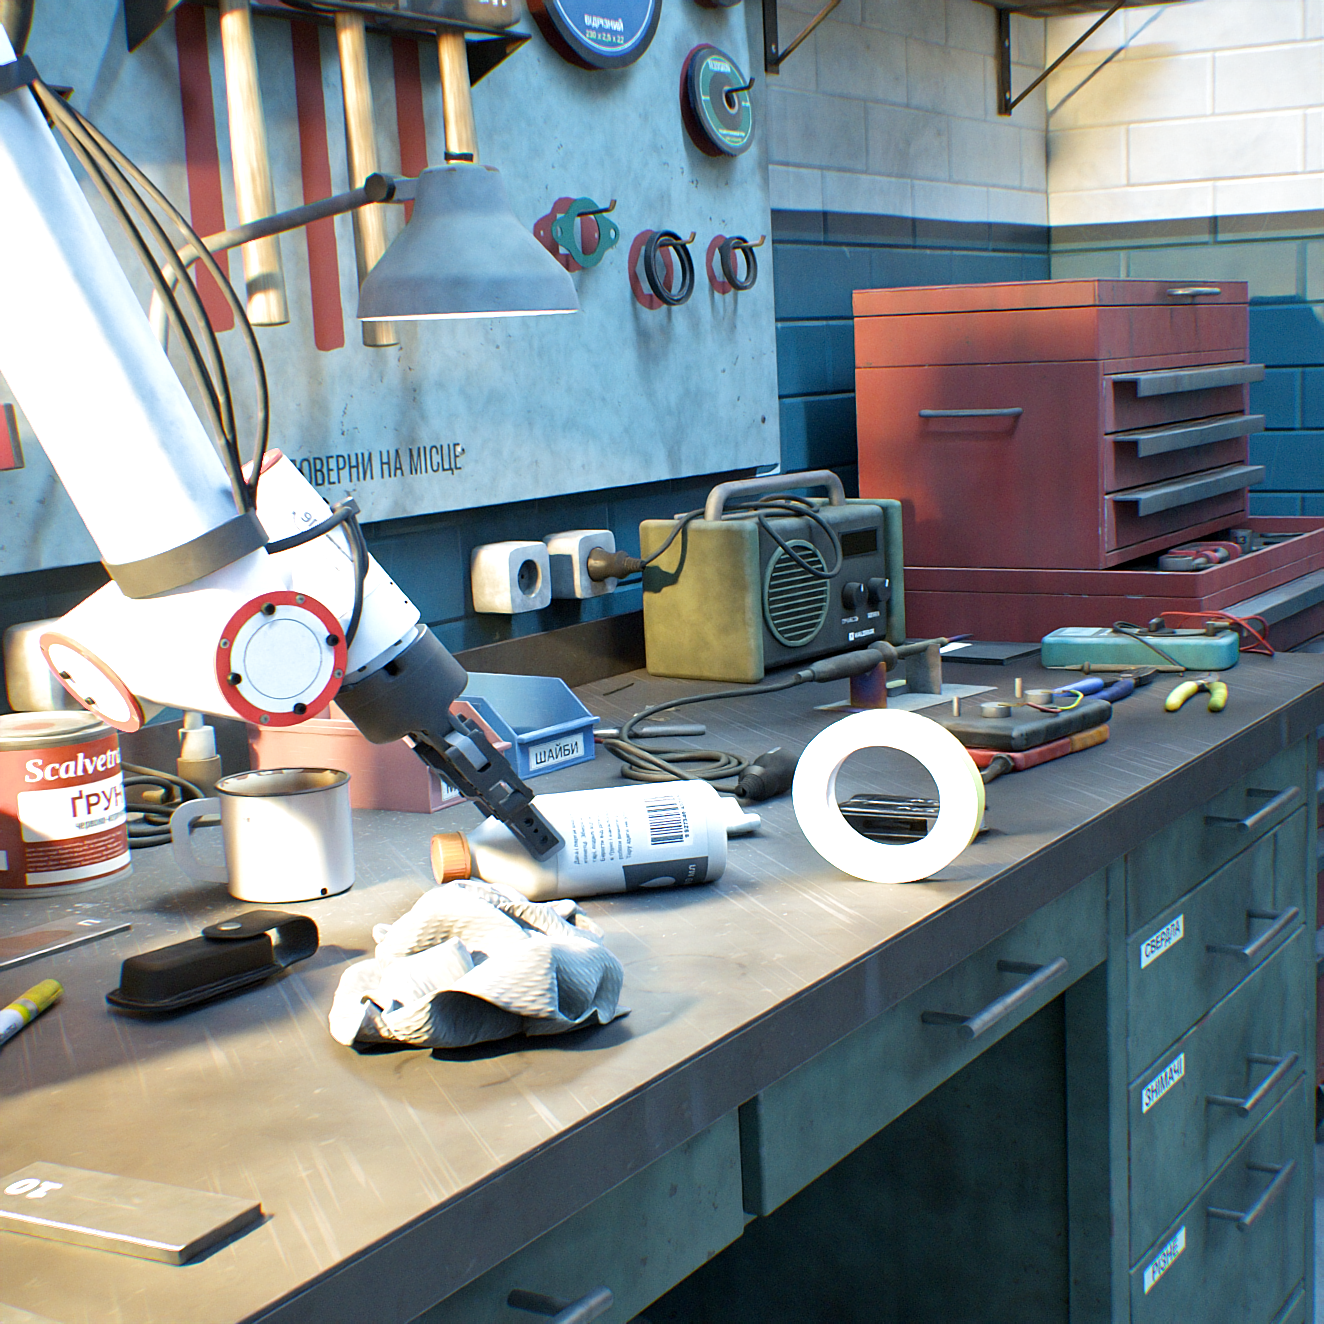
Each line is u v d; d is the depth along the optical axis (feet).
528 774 5.753
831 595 7.583
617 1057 3.479
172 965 3.793
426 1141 3.142
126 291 3.505
